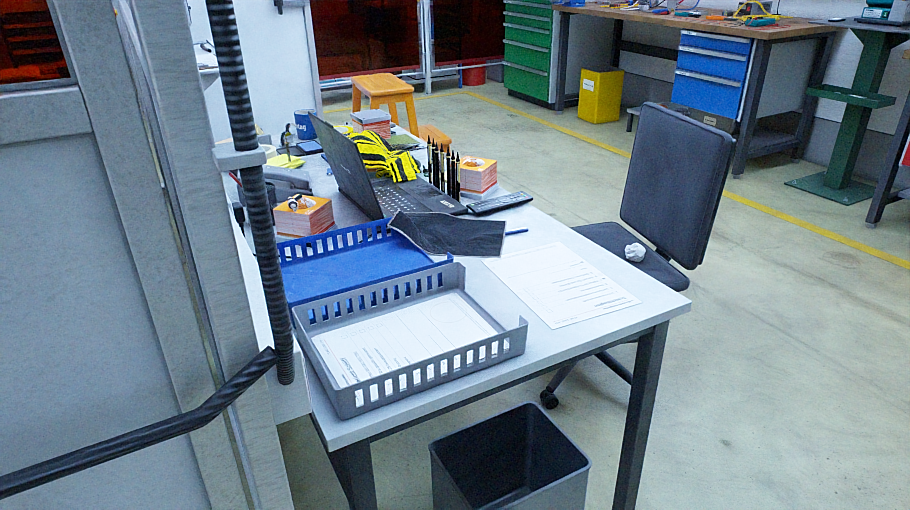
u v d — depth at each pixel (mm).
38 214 529
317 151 2021
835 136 3829
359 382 873
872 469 1711
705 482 1680
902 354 2173
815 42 3663
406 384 924
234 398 639
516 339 1001
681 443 1811
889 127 3539
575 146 4402
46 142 505
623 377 1969
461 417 1925
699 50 3697
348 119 5179
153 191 550
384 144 1883
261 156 545
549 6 4923
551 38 5033
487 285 1235
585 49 5225
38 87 486
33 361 578
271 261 598
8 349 563
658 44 4919
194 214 567
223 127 3895
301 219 1378
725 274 2707
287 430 1887
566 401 1983
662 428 1867
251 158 541
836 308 2447
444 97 5842
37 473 568
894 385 2026
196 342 633
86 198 542
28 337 567
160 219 564
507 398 2001
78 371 603
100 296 583
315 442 1840
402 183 1719
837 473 1700
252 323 646
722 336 2289
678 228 1821
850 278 2657
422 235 1439
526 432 1542
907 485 1659
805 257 2836
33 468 570
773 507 1603
